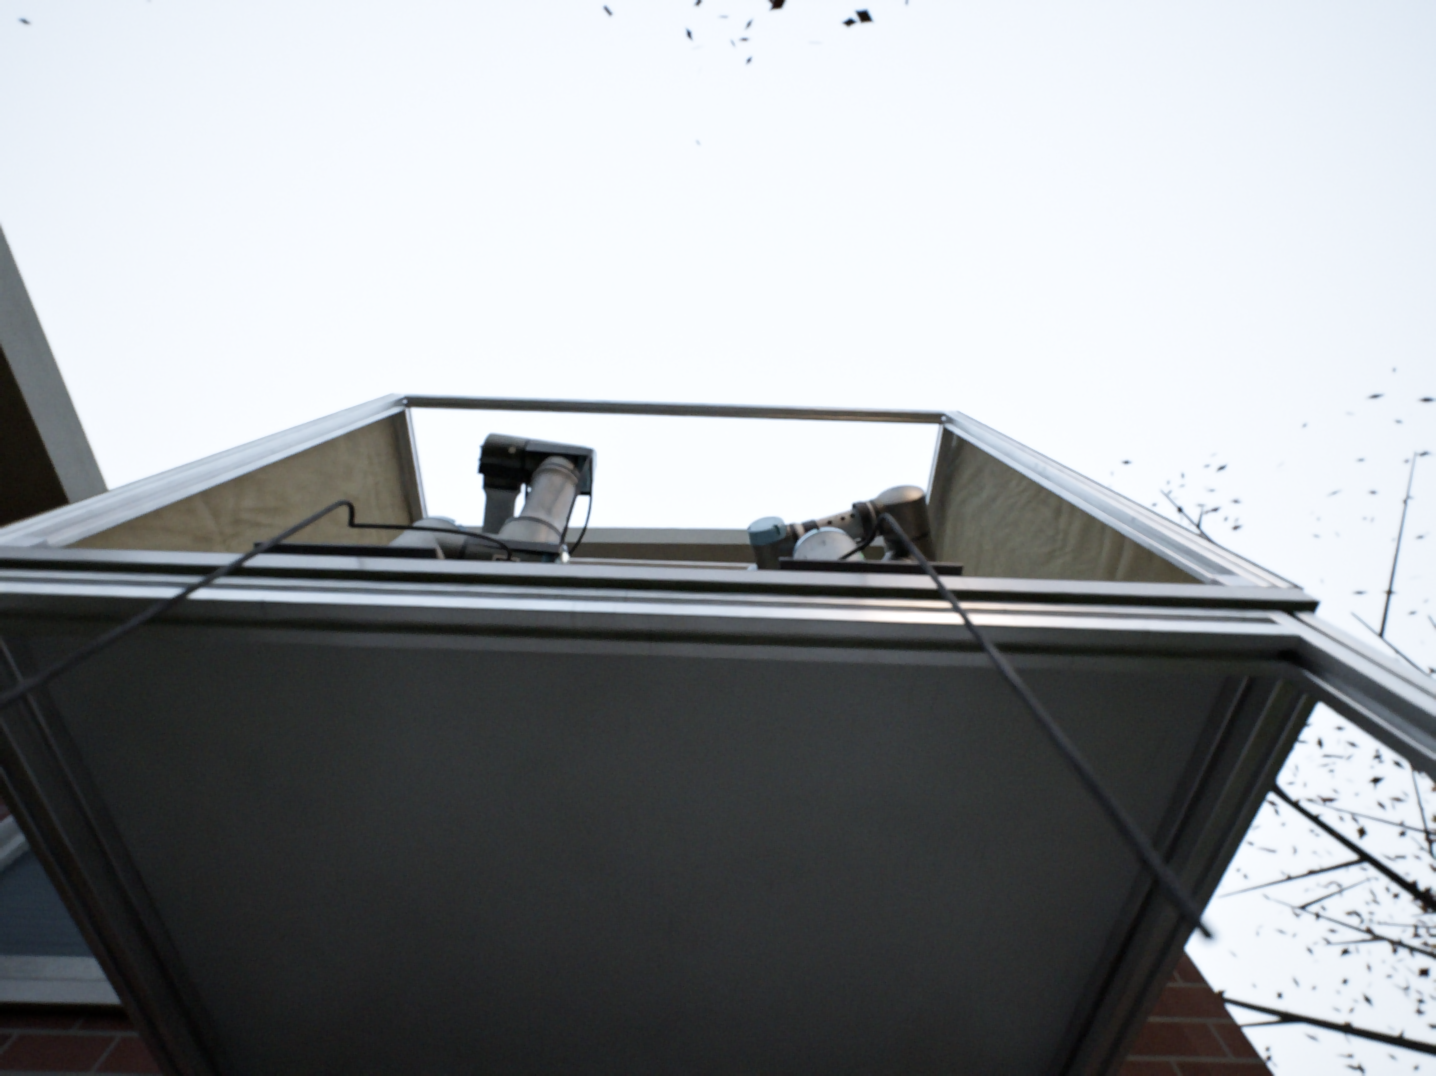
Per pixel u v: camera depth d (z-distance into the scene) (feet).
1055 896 2.318
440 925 2.451
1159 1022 3.943
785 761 2.074
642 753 2.071
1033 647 1.737
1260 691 1.790
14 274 6.865
